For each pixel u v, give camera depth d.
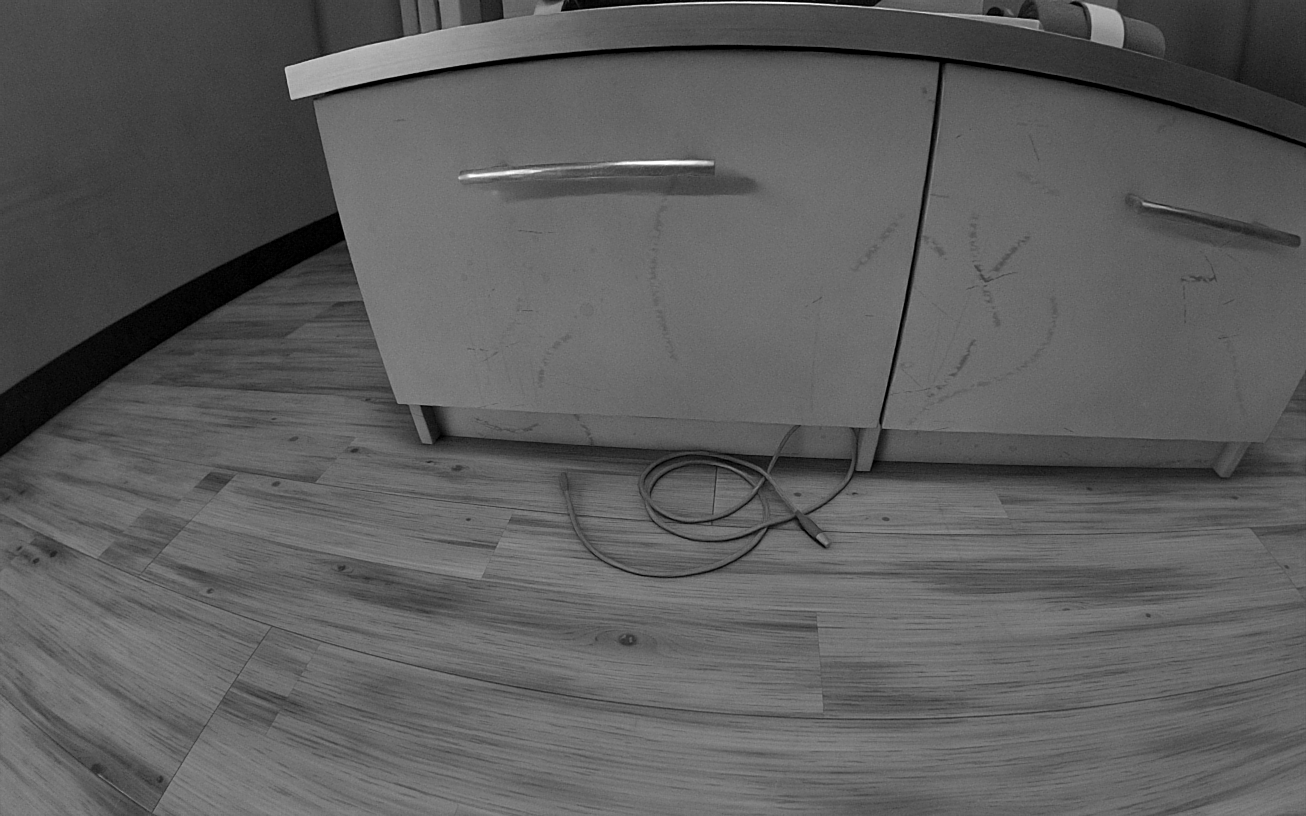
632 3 0.490
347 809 0.275
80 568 0.419
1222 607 0.362
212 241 1.090
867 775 0.302
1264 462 0.526
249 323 1.019
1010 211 0.379
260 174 1.214
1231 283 0.368
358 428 0.662
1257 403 0.428
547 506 0.538
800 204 0.404
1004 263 0.404
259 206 1.230
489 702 0.355
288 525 0.505
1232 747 0.256
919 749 0.313
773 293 0.449
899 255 0.415
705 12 0.322
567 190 0.419
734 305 0.460
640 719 0.347
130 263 0.865
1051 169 0.354
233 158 1.110
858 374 0.482
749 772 0.311
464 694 0.360
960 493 0.532
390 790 0.291
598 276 0.460
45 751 0.245
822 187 0.394
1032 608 0.401
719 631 0.410
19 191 0.583
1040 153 0.349
